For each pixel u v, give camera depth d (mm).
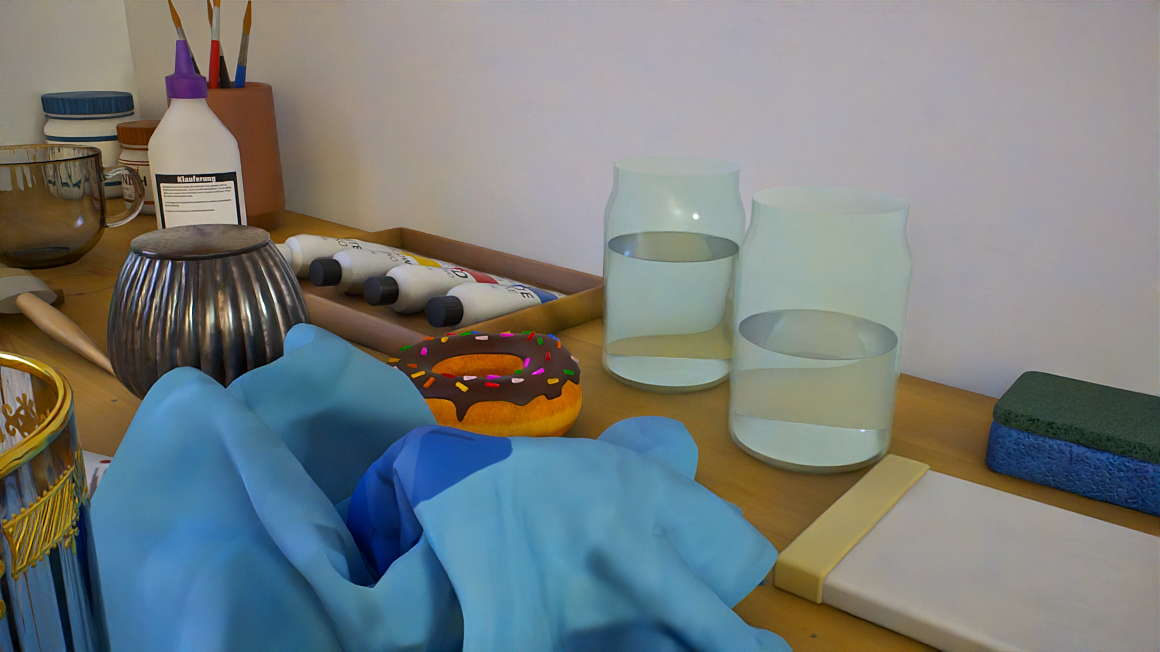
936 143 527
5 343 595
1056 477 427
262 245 450
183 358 425
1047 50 478
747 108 601
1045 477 430
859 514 380
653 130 654
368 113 866
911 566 348
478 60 753
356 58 858
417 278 630
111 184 1019
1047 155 490
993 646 307
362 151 886
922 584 337
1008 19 487
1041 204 498
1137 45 452
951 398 529
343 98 886
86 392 523
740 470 444
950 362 551
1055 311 506
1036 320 513
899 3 522
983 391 542
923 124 529
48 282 674
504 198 771
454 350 491
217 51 887
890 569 346
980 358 539
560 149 717
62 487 132
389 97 840
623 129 672
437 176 822
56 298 667
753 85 594
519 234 770
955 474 443
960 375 549
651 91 648
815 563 346
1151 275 471
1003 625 315
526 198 754
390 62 827
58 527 131
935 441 477
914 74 526
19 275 645
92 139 998
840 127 562
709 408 512
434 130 810
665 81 638
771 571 365
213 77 887
